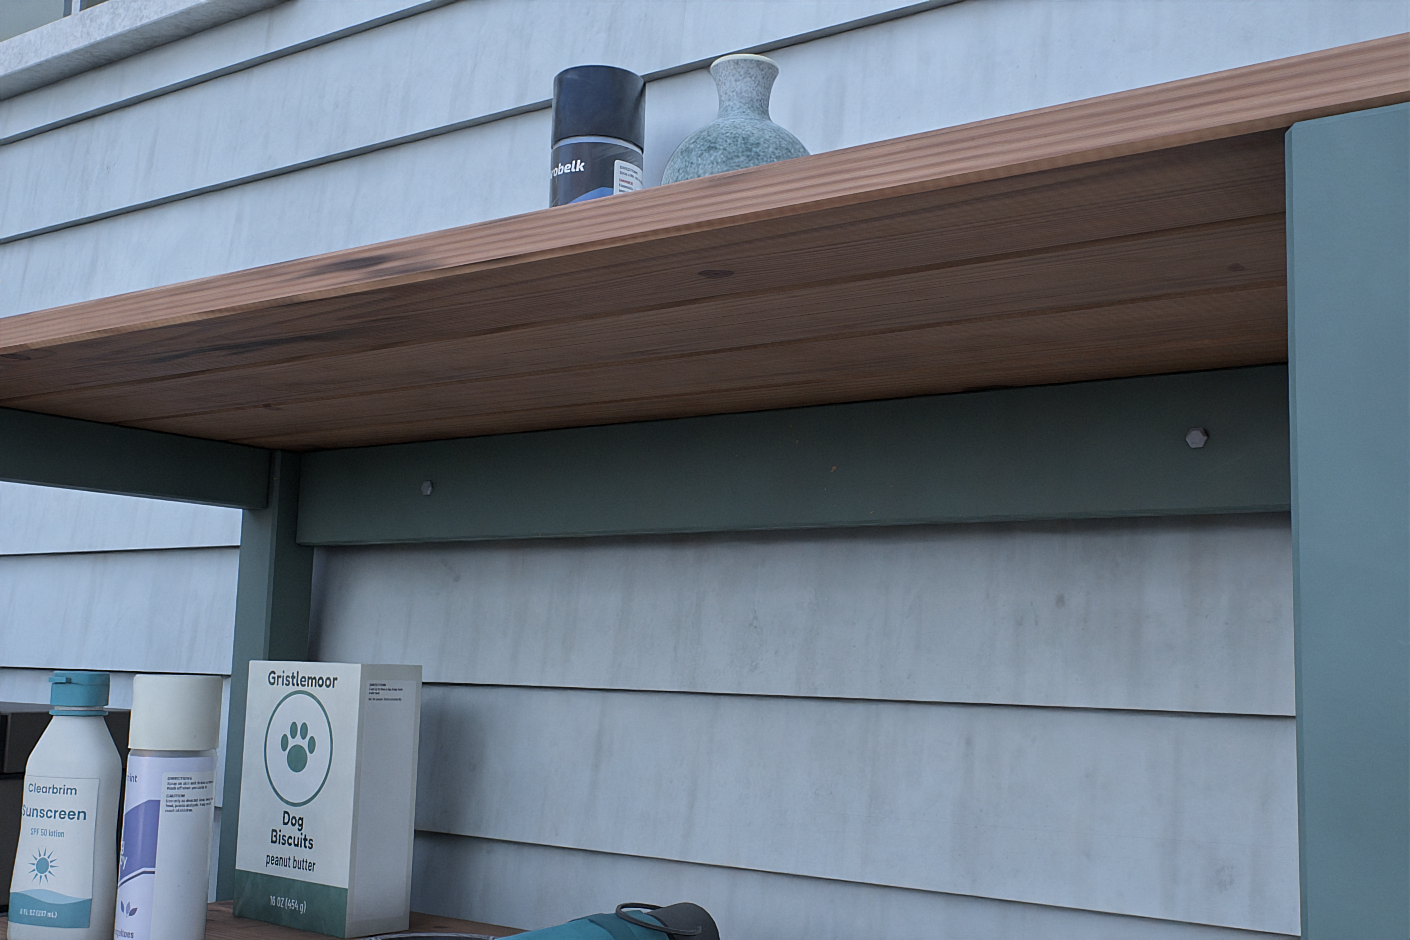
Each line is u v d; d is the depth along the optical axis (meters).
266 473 1.294
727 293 0.721
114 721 1.326
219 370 0.958
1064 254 0.639
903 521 0.965
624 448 1.103
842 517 0.989
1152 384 0.879
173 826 0.938
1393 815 0.441
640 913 0.899
